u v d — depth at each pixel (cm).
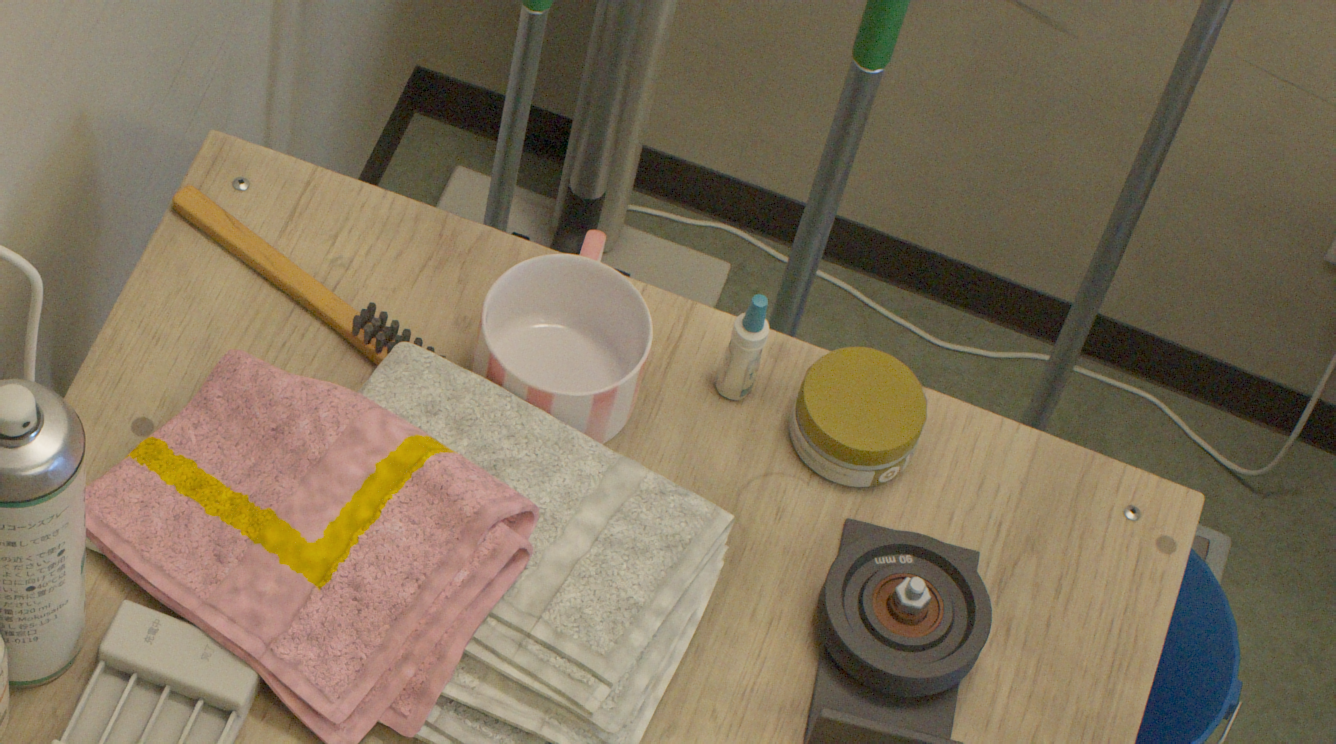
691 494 158.2
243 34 207.6
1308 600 260.8
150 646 154.0
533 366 165.5
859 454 160.3
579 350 166.1
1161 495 163.7
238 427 159.4
